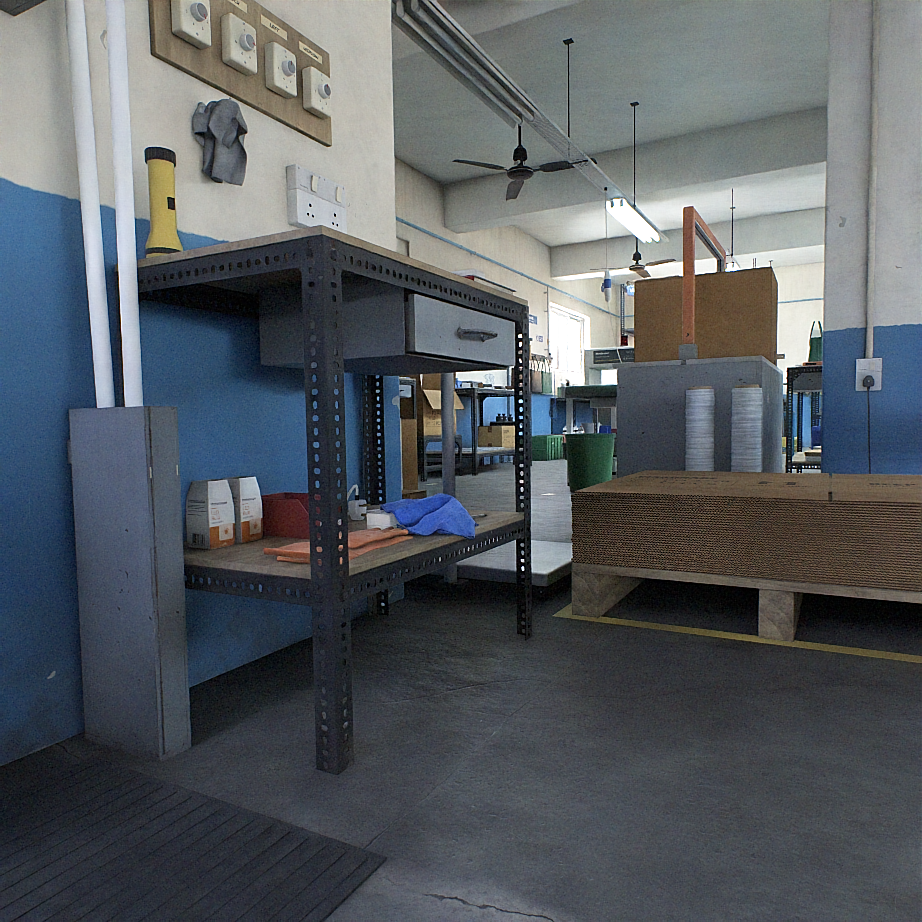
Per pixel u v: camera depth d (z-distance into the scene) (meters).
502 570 2.041
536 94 5.404
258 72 1.491
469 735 1.151
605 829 0.881
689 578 1.700
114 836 0.874
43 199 1.112
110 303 1.216
